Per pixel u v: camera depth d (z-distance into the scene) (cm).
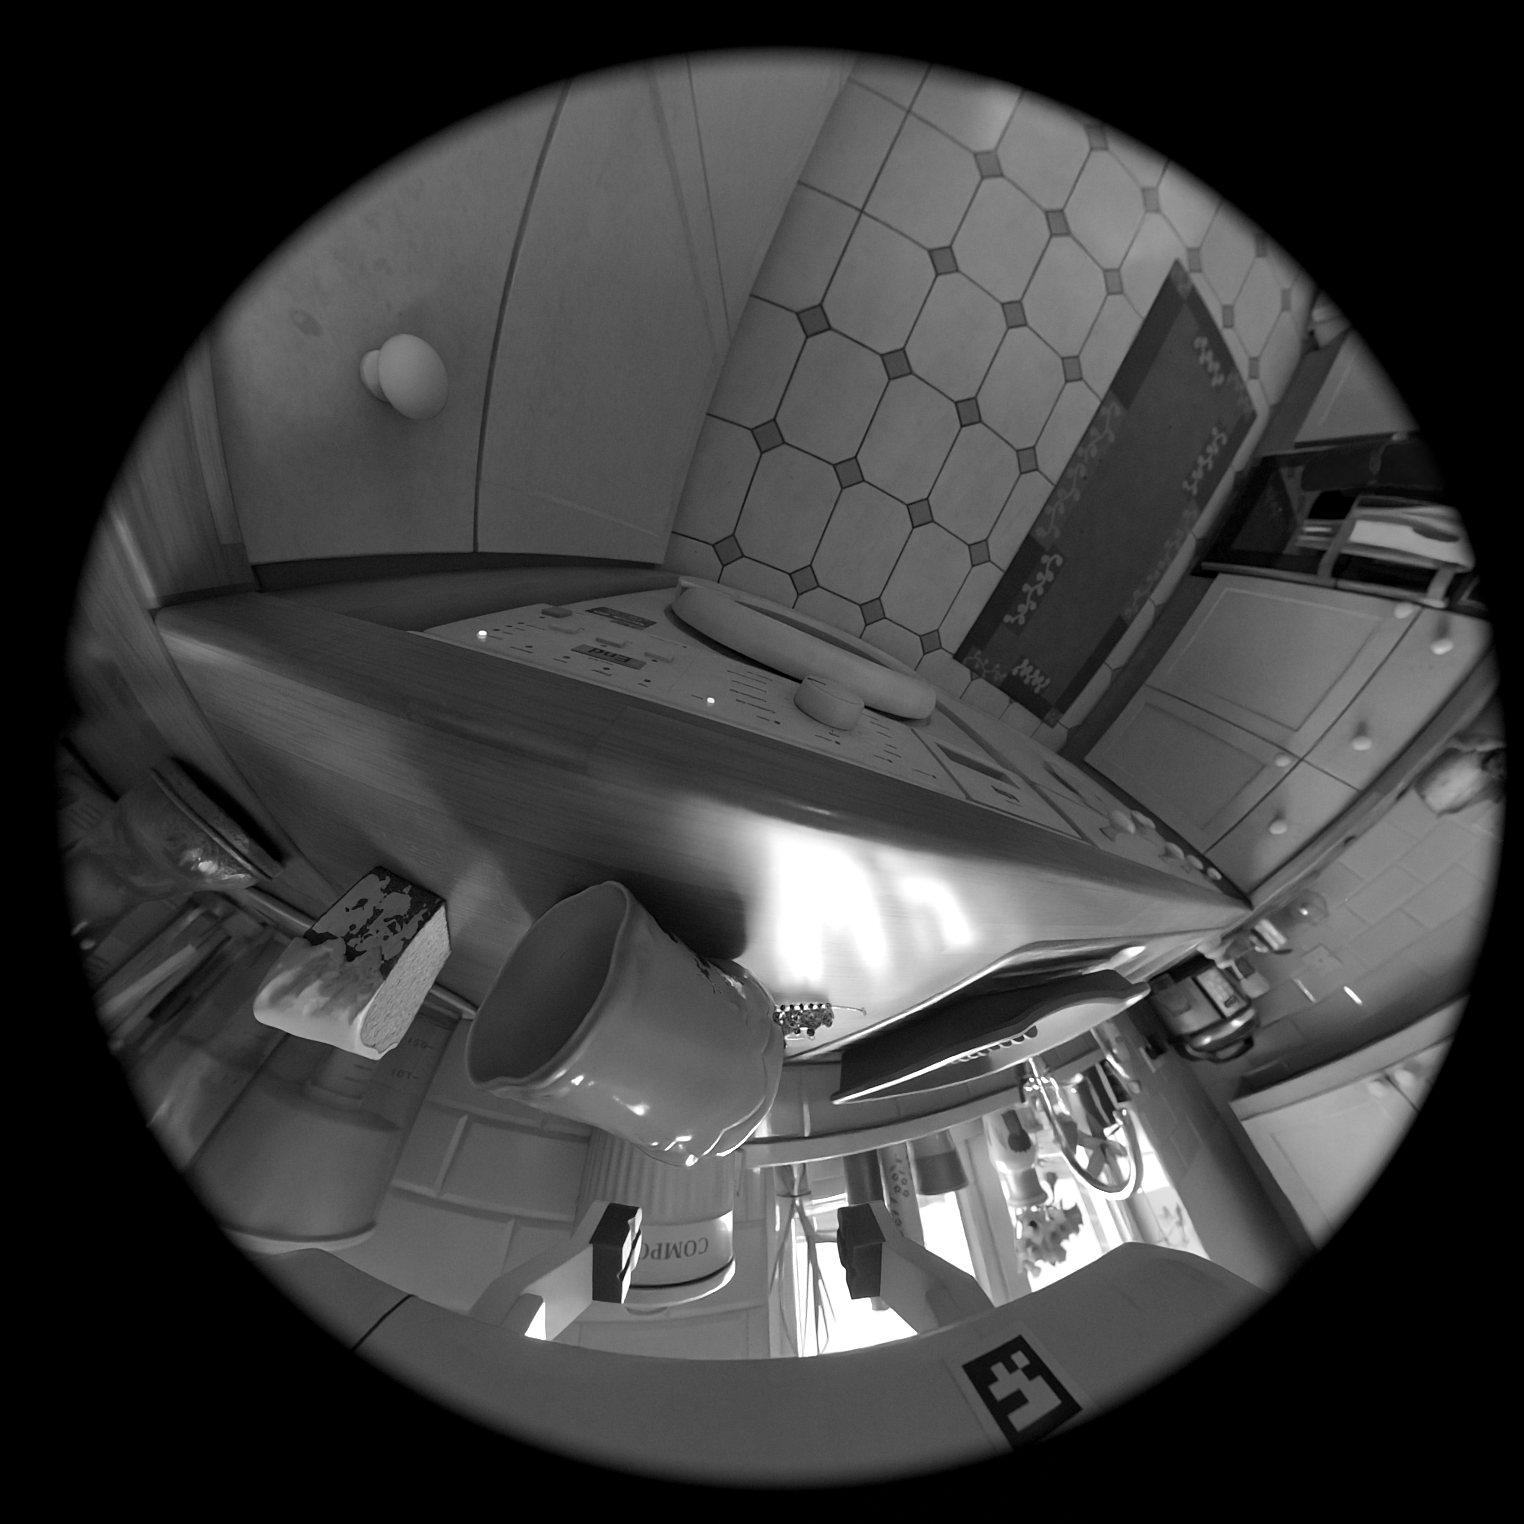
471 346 8.9
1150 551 68.9
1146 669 86.1
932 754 27.7
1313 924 41.4
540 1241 15.9
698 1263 13.8
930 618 87.2
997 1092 45.5
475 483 14.9
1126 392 43.3
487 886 10.2
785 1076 42.4
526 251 7.2
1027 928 15.0
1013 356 44.0
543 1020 8.4
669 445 41.0
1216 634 60.7
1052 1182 33.7
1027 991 22.8
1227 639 57.5
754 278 30.3
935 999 21.2
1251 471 44.2
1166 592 76.9
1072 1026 30.0
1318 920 40.4
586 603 29.1
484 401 12.1
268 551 5.7
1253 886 43.9
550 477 22.0
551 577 25.1
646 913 8.8
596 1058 5.2
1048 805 31.0
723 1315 14.9
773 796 8.4
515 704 7.1
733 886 10.1
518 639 15.5
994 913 13.1
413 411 7.5
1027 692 101.6
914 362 47.6
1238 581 53.0
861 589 82.2
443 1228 12.8
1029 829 14.2
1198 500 56.2
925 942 14.2
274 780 6.5
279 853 9.4
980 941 15.1
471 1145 20.4
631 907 8.2
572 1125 27.3
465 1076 25.8
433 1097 22.1
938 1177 35.0
